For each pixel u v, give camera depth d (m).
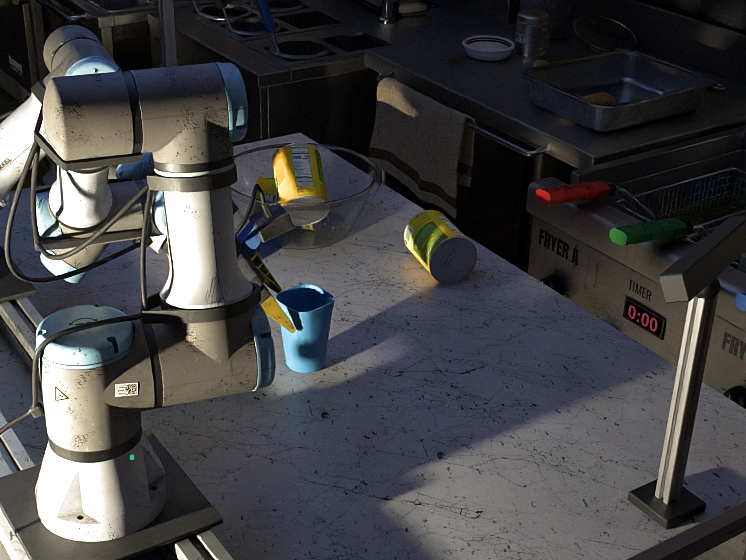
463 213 3.133
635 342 1.566
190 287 1.085
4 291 1.552
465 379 1.474
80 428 1.077
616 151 2.131
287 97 2.659
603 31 2.802
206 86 1.036
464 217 3.142
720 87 2.436
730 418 1.412
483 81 2.465
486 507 1.250
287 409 1.405
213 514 1.157
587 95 2.287
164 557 1.168
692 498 1.254
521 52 2.631
